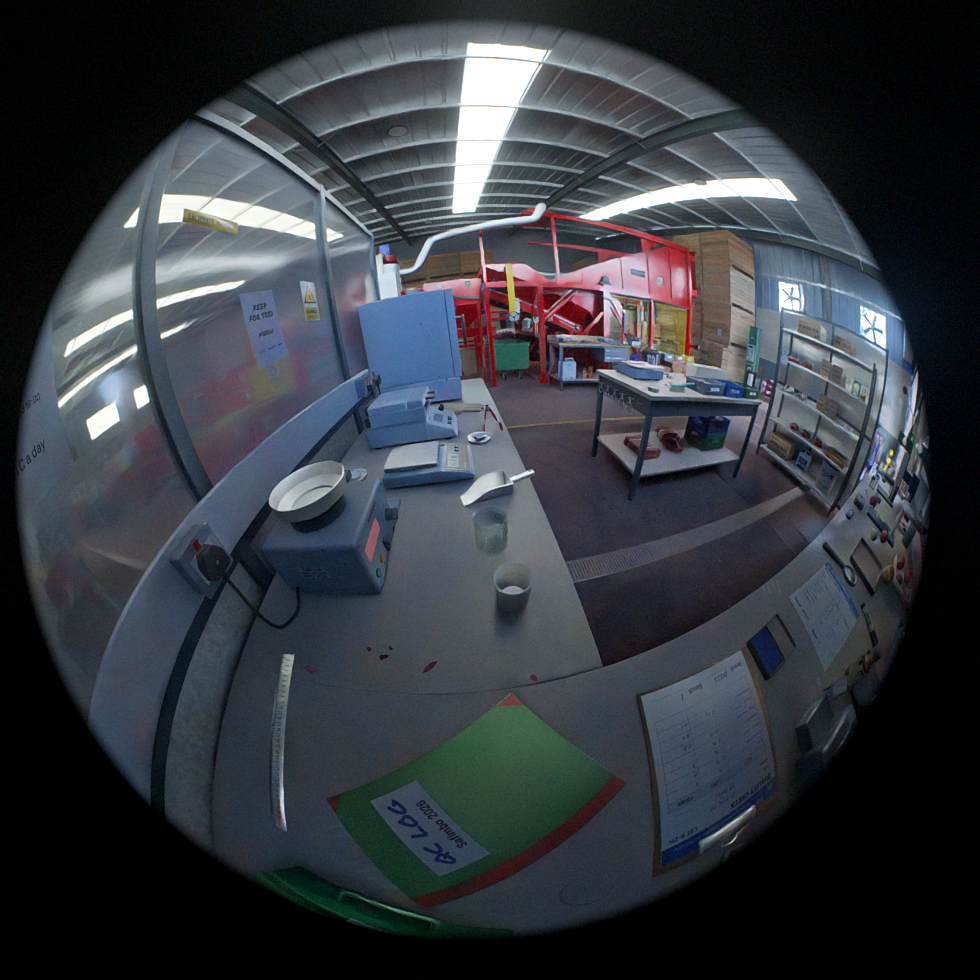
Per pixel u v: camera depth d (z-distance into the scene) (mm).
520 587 425
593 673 284
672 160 1476
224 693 224
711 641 258
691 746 137
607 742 194
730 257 3145
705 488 1856
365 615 401
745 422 3049
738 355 4806
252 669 281
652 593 1205
